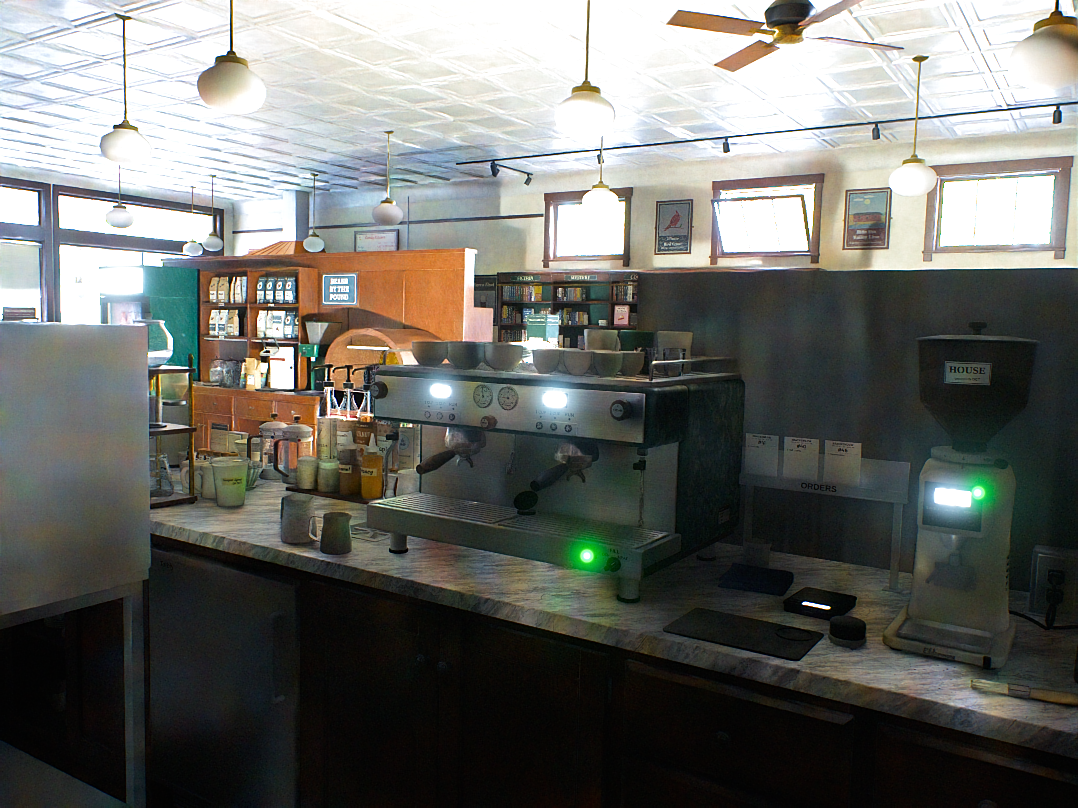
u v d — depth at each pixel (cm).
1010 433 213.2
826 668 151.8
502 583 197.0
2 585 196.2
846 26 612.9
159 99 871.7
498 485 220.3
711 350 251.6
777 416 243.1
